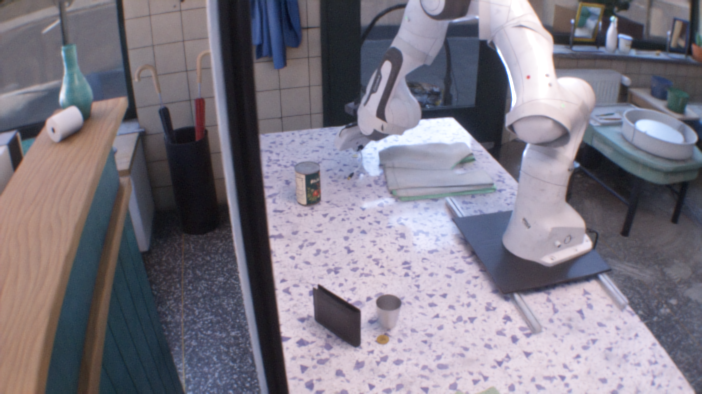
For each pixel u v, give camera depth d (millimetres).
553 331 969
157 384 1112
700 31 3239
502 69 2817
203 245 2490
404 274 1134
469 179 1462
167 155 2376
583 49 2943
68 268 531
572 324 982
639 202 2840
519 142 2682
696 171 2322
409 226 1297
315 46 2517
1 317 433
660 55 3144
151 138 2522
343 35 2498
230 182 349
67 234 568
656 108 2873
